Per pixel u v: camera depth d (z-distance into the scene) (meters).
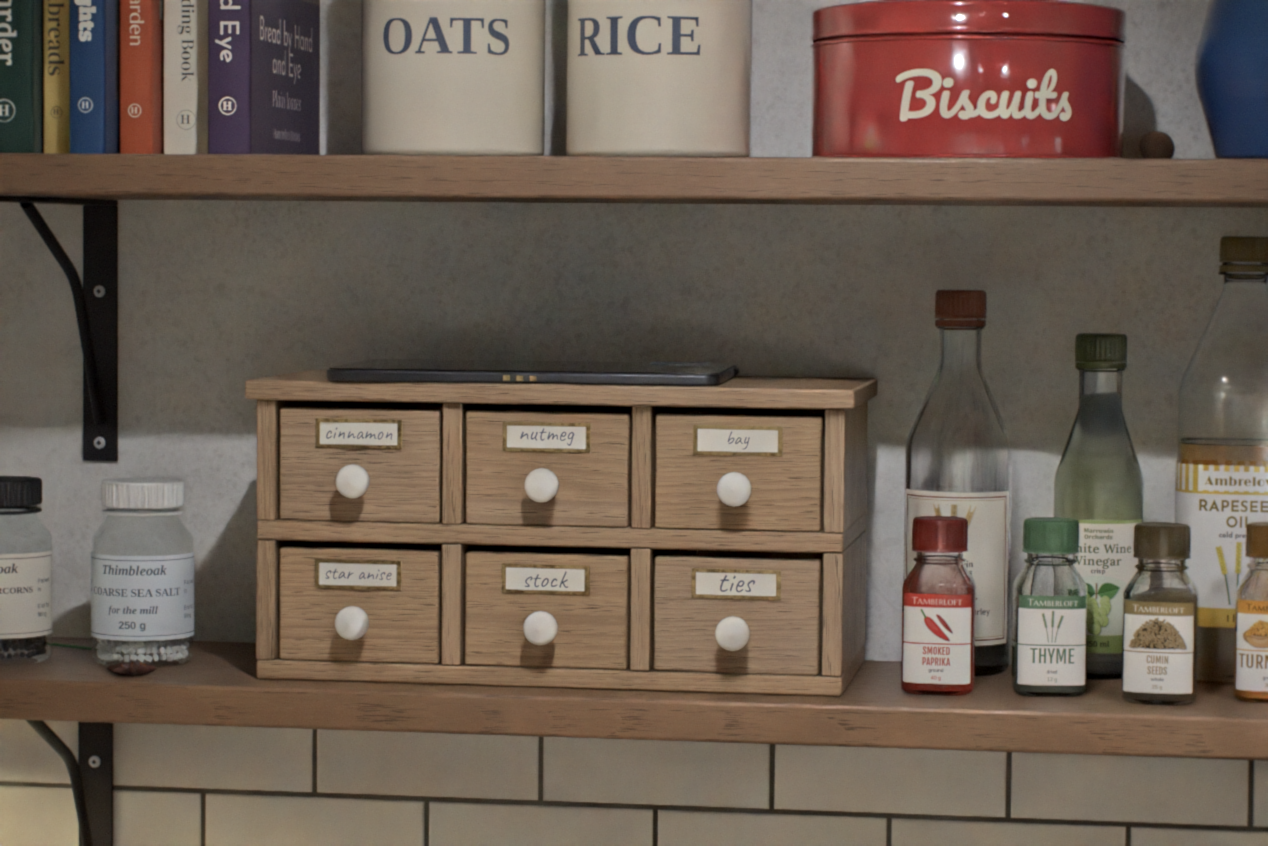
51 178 1.947
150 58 1.978
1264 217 2.053
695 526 1.932
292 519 1.971
